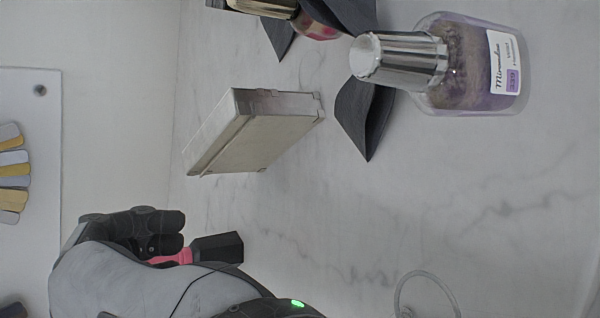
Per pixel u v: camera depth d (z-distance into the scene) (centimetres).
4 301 50.0
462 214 21.9
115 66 51.3
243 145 31.7
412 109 24.3
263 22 36.2
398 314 24.5
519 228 19.6
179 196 55.0
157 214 26.7
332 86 30.0
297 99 30.0
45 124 47.5
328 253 30.8
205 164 33.2
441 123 22.8
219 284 16.3
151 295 16.9
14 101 45.4
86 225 23.7
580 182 17.5
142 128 54.8
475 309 21.5
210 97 46.6
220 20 44.0
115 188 55.1
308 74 32.2
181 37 52.9
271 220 37.0
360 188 27.9
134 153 55.1
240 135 30.0
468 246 21.7
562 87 17.9
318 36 28.0
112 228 25.1
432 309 23.6
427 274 22.7
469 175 21.6
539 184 18.8
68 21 47.6
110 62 50.9
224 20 43.3
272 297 16.1
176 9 53.1
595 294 18.0
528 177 19.2
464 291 22.0
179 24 53.4
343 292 29.6
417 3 23.9
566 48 17.7
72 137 51.0
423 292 24.1
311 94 30.8
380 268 26.7
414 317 24.6
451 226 22.5
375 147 26.1
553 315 18.4
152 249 27.4
